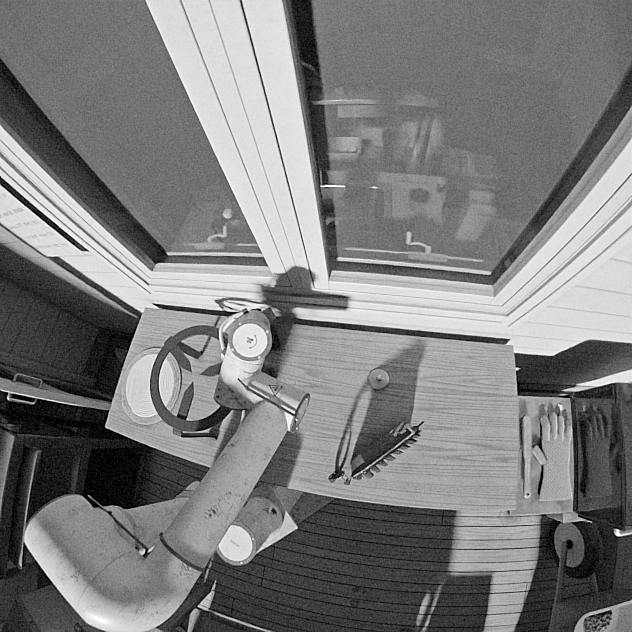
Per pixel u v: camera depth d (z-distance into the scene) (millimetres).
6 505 608
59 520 237
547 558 1015
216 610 1148
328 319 924
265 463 389
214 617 1001
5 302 1179
